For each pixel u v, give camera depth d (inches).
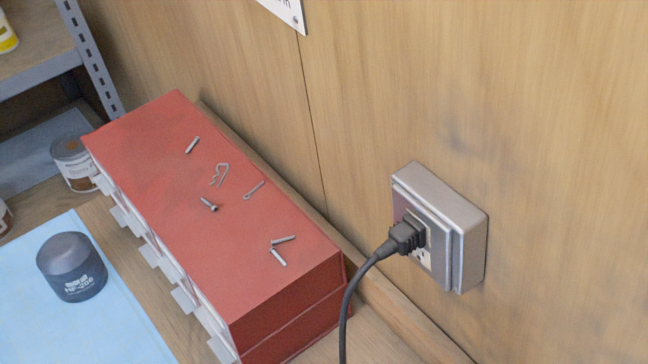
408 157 28.74
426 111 25.77
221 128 47.19
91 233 46.61
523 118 21.46
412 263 34.02
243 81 40.51
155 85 59.04
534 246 24.60
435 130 25.94
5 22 58.82
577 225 22.05
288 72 34.43
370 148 31.24
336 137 33.70
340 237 39.72
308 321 37.57
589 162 20.13
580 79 18.76
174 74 52.22
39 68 58.49
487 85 22.06
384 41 25.68
